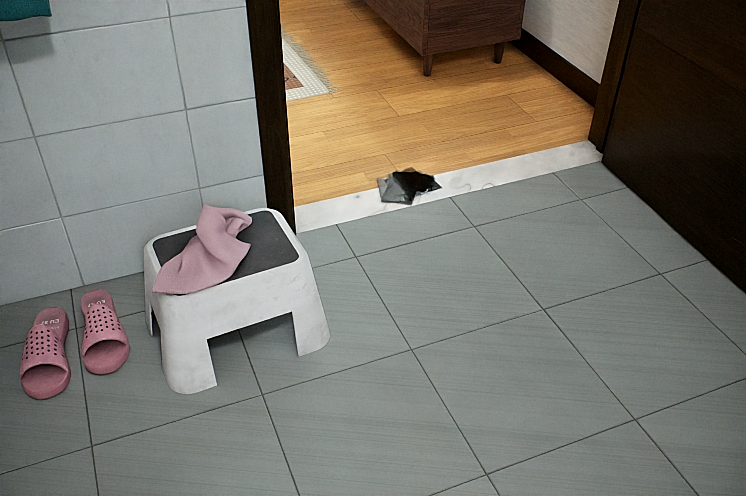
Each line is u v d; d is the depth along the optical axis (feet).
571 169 6.971
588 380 4.973
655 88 6.076
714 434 4.642
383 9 8.794
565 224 6.309
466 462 4.468
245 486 4.327
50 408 4.753
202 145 5.306
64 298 5.546
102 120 4.906
